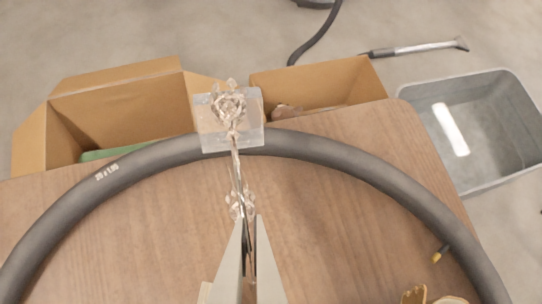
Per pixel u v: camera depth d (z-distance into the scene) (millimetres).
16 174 916
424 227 435
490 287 374
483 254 390
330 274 399
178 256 392
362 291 393
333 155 435
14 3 1552
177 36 1519
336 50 1565
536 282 1151
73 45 1452
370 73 1191
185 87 1082
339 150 436
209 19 1583
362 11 1709
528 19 1878
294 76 1179
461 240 397
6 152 1193
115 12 1561
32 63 1390
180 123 1236
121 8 1576
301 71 1167
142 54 1457
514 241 1221
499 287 371
